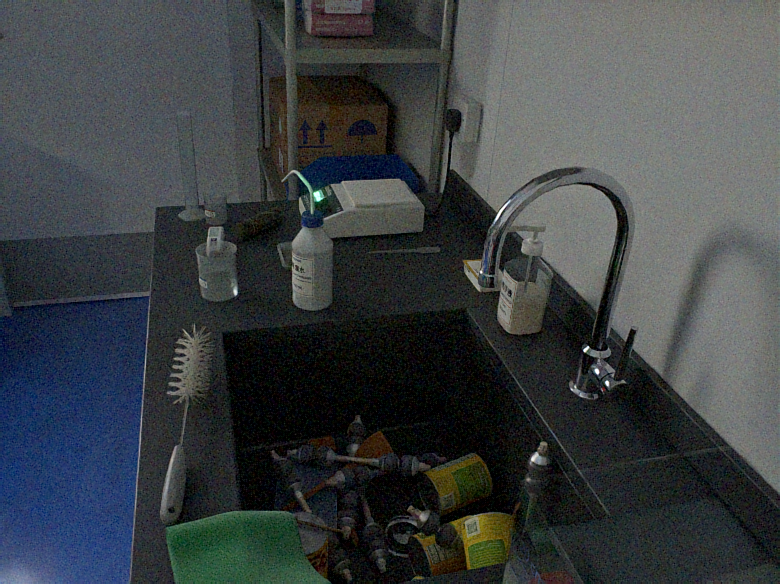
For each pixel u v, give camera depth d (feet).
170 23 7.664
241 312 3.835
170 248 4.481
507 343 3.696
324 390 4.016
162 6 7.560
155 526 2.514
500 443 3.631
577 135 3.707
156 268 4.233
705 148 2.778
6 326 8.485
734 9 2.572
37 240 8.485
